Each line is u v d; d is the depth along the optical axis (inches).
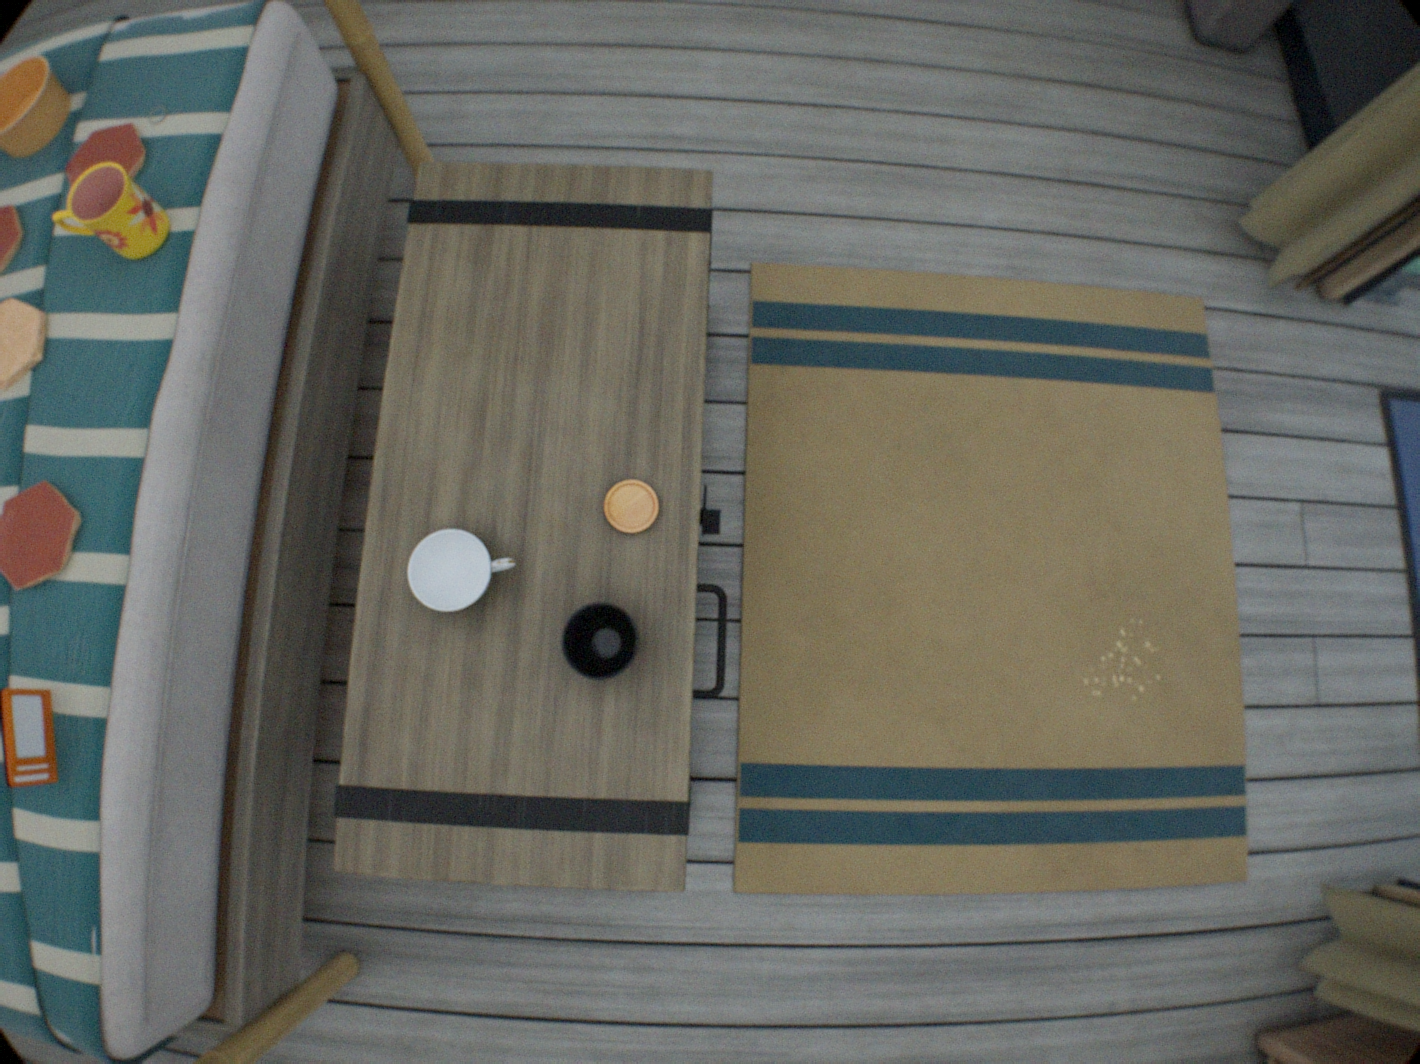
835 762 53.31
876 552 56.32
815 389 58.62
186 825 34.59
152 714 32.46
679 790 35.83
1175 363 60.31
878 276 60.68
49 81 34.69
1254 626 56.54
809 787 52.91
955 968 51.07
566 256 40.91
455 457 38.54
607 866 35.05
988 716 54.31
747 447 57.52
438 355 39.56
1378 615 57.12
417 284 40.31
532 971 50.08
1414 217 52.78
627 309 40.44
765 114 63.57
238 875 37.82
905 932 51.45
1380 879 52.93
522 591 37.36
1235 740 54.55
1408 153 45.24
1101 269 61.95
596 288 40.61
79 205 32.43
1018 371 59.54
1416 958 41.48
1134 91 66.00
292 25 39.87
